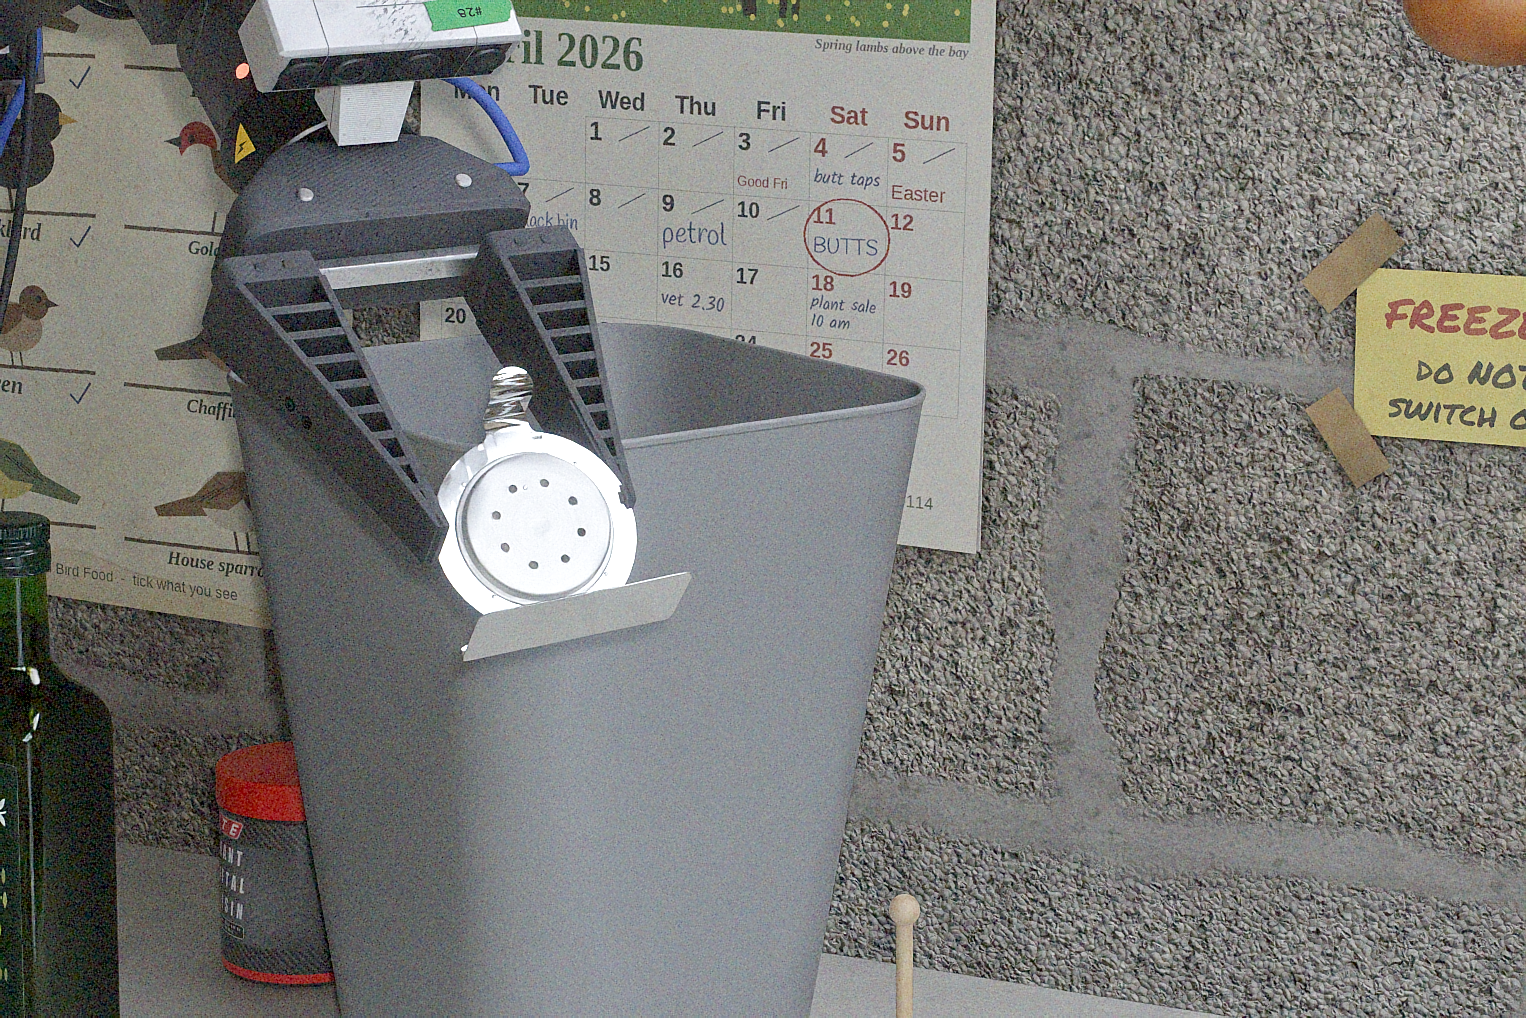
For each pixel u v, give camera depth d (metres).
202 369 1.995
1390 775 1.768
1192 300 1.767
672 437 1.474
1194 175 1.755
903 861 1.881
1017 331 1.804
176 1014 1.721
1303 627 1.772
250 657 2.018
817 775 1.573
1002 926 1.865
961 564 1.839
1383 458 1.738
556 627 1.224
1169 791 1.815
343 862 1.595
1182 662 1.800
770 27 1.826
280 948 1.749
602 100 1.870
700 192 1.857
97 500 2.037
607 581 1.248
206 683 2.034
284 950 1.749
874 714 1.873
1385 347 1.729
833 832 1.592
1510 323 1.703
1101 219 1.778
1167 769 1.813
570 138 1.881
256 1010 1.727
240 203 1.282
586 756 1.495
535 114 1.887
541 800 1.496
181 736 2.049
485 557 1.233
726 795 1.545
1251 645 1.785
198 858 1.946
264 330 1.256
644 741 1.509
